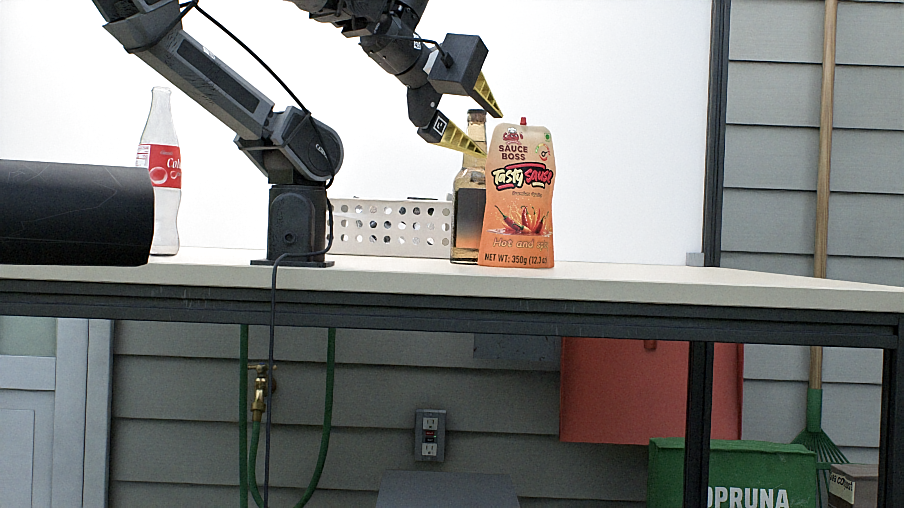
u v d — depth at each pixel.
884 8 2.637
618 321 1.169
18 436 2.639
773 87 2.638
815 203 2.642
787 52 2.634
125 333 2.651
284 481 2.650
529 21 2.118
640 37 2.120
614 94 2.120
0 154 2.113
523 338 2.586
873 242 2.637
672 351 2.595
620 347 2.596
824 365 2.641
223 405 2.651
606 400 2.578
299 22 2.114
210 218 2.117
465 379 2.651
